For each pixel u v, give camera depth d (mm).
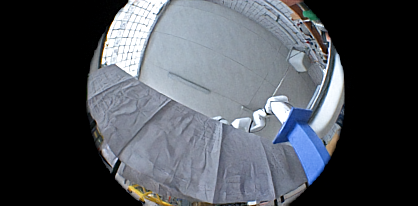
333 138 615
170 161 211
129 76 393
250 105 3471
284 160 436
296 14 595
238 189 205
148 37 2321
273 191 190
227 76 3056
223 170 263
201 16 2228
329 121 295
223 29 2433
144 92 385
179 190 142
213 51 2739
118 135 156
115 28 706
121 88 293
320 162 94
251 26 2332
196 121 433
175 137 299
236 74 3023
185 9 2064
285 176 289
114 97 230
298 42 1636
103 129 111
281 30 1771
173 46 2637
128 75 392
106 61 968
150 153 189
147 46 2546
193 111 484
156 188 309
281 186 222
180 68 2951
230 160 319
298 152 248
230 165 296
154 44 2546
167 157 216
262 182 248
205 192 165
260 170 313
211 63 2894
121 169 232
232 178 244
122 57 1657
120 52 1457
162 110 372
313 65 1879
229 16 2221
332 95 296
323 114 371
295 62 2049
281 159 435
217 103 3448
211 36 2538
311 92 3177
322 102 406
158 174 151
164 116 351
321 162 89
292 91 3202
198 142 336
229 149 371
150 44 2528
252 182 247
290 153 550
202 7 2064
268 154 450
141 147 187
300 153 233
